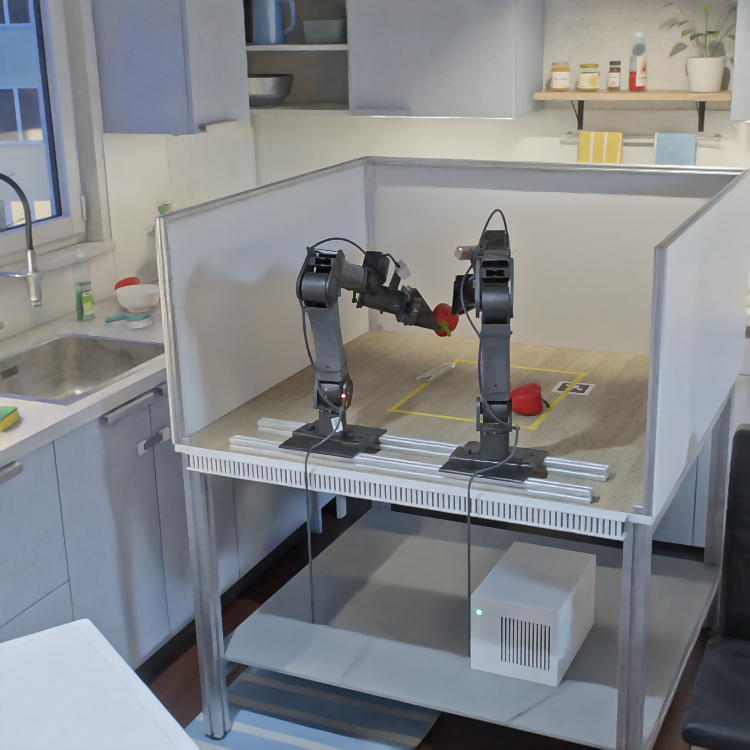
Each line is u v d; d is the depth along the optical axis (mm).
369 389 3237
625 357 3456
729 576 2636
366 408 3088
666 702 2865
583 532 2443
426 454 2750
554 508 2462
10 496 2721
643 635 2504
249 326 3138
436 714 3203
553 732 2724
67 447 2896
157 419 3247
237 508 3708
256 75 4630
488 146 4428
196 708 3279
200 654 3051
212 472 2812
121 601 3173
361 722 3184
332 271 2602
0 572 2715
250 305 3131
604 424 2924
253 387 3190
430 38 4041
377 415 3033
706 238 2600
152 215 4203
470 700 2857
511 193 3502
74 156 3853
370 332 3791
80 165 3920
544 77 4277
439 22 4013
